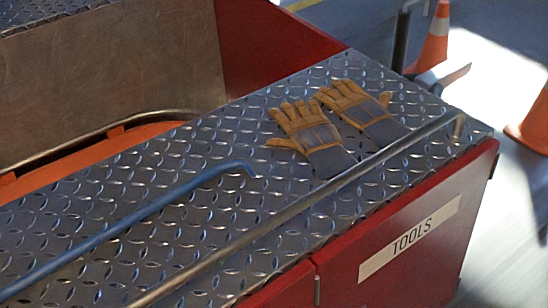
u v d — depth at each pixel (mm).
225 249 808
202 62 2011
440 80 2417
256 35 1752
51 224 959
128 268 882
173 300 834
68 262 885
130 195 1010
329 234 926
